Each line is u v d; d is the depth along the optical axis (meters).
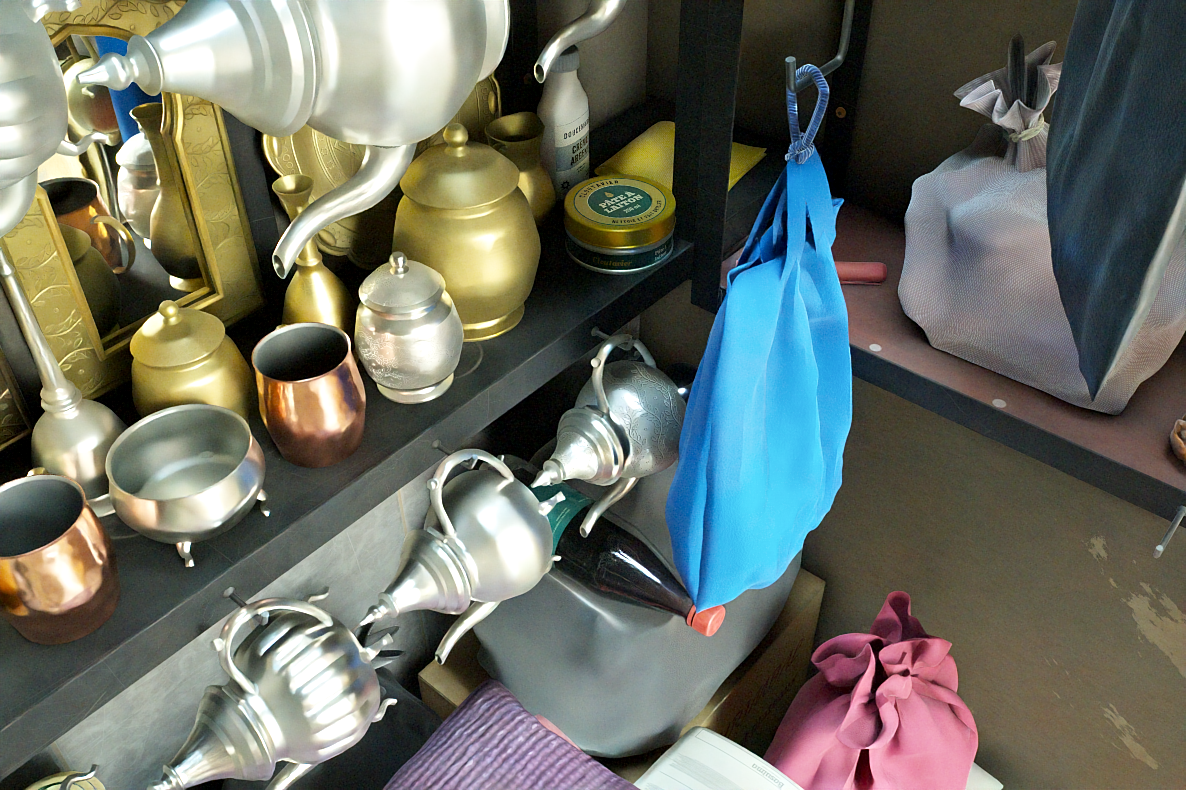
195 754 0.687
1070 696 1.252
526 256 0.833
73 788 0.879
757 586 0.888
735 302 0.696
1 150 0.400
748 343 0.713
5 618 0.628
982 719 1.371
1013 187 0.788
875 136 1.050
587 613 1.047
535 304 0.907
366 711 0.732
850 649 1.121
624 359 0.976
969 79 0.959
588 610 1.047
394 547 1.208
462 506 0.818
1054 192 0.576
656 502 1.092
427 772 0.904
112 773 1.010
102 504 0.726
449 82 0.531
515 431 1.300
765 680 1.370
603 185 0.970
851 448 1.283
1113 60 0.485
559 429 0.927
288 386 0.706
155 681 1.003
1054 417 0.846
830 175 1.101
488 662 1.205
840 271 0.979
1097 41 0.553
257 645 0.720
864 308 0.959
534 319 0.891
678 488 0.820
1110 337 0.497
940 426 1.178
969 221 0.795
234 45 0.477
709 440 0.759
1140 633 1.140
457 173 0.790
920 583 1.321
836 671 1.122
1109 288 0.491
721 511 0.798
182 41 0.470
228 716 0.691
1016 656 1.276
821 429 0.868
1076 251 0.521
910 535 1.291
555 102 0.975
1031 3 0.891
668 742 1.186
